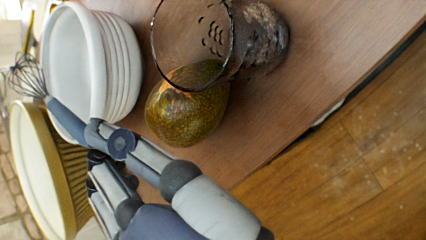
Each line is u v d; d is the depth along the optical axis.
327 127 1.210
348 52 0.227
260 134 0.302
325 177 1.262
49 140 0.385
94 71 0.288
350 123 1.141
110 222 0.149
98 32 0.293
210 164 0.354
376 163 1.098
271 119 0.290
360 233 1.193
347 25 0.222
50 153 0.377
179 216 0.124
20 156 0.548
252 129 0.306
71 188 0.402
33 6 1.068
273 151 0.296
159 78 0.378
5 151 1.182
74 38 0.403
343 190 1.216
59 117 0.318
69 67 0.423
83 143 0.297
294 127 0.276
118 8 0.405
